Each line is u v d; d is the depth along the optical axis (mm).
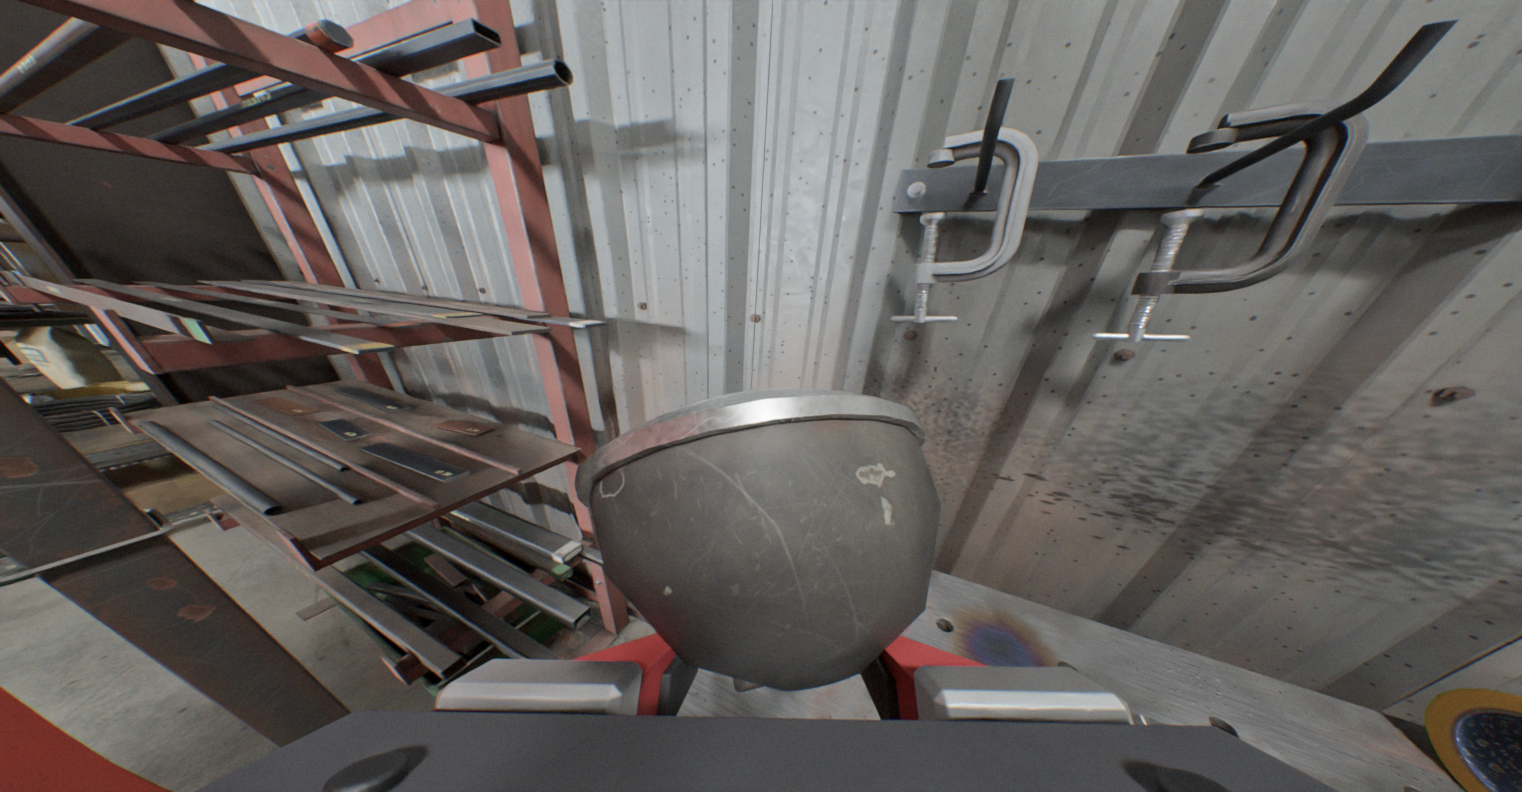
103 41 368
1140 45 315
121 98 901
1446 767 269
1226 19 277
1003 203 304
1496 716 259
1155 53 314
